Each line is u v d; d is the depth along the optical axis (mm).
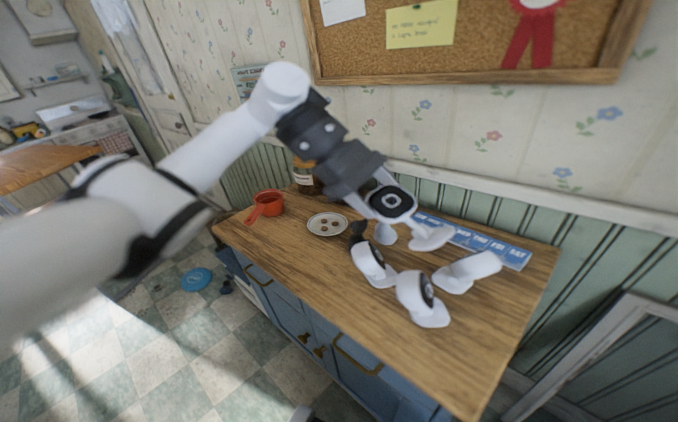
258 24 771
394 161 676
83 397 1053
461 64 456
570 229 466
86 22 2175
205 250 1797
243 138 350
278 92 340
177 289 1522
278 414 888
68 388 1097
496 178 527
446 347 378
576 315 540
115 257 214
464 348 371
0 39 2547
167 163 314
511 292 430
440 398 325
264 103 375
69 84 3029
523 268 464
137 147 3135
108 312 1453
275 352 1092
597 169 399
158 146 2703
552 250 483
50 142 2646
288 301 706
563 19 335
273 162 1162
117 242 217
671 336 415
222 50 979
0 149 2522
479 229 572
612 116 356
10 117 2810
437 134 570
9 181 1095
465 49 438
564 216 463
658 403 458
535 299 410
